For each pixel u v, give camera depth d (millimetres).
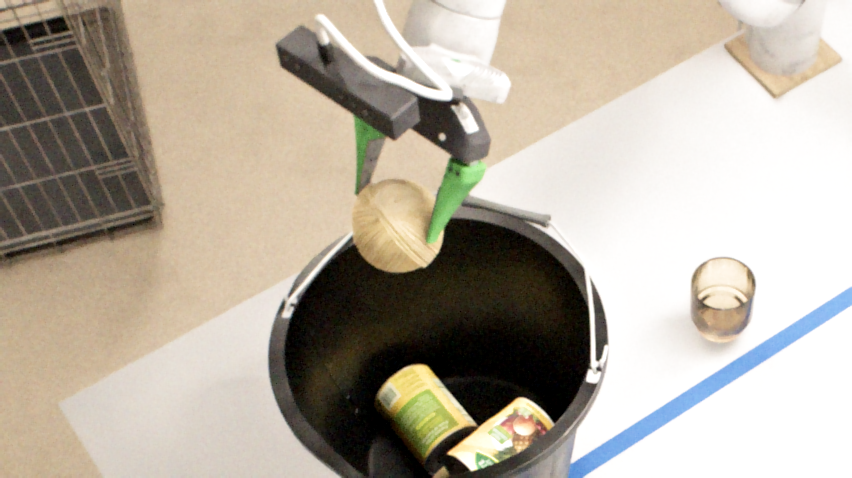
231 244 2940
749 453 1708
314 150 3048
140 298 2882
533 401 1724
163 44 3187
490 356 1712
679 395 1745
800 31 1891
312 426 1460
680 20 3204
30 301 2882
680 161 1907
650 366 1764
